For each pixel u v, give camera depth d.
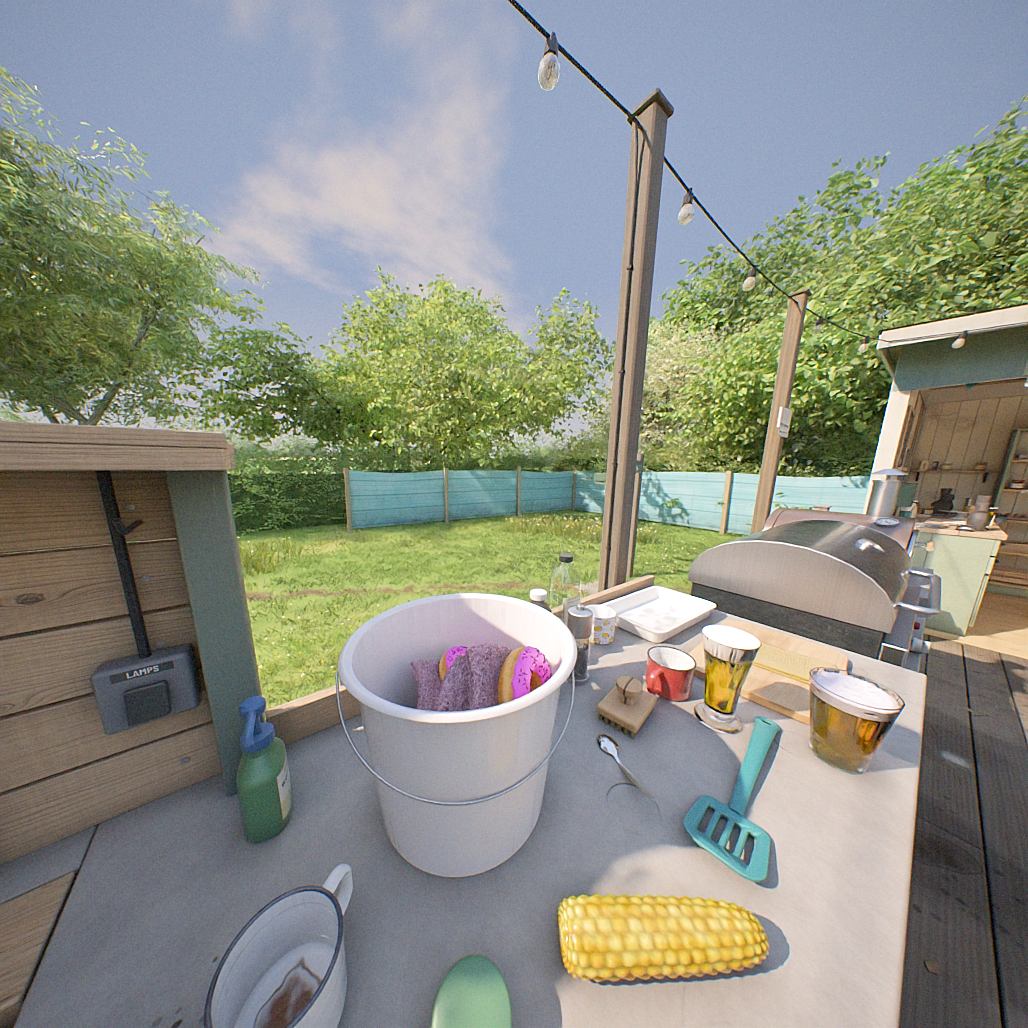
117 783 0.404
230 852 0.372
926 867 1.008
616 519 1.097
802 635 0.935
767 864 0.353
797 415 7.299
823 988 0.277
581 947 0.275
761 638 0.816
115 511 0.352
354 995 0.272
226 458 0.300
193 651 0.416
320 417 10.801
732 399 7.082
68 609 0.357
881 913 0.324
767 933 0.310
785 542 0.951
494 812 0.332
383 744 0.321
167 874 0.352
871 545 1.029
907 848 0.380
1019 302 5.004
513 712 0.304
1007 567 3.330
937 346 2.254
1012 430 3.255
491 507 9.674
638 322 0.971
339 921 0.266
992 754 1.411
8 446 0.220
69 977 0.281
